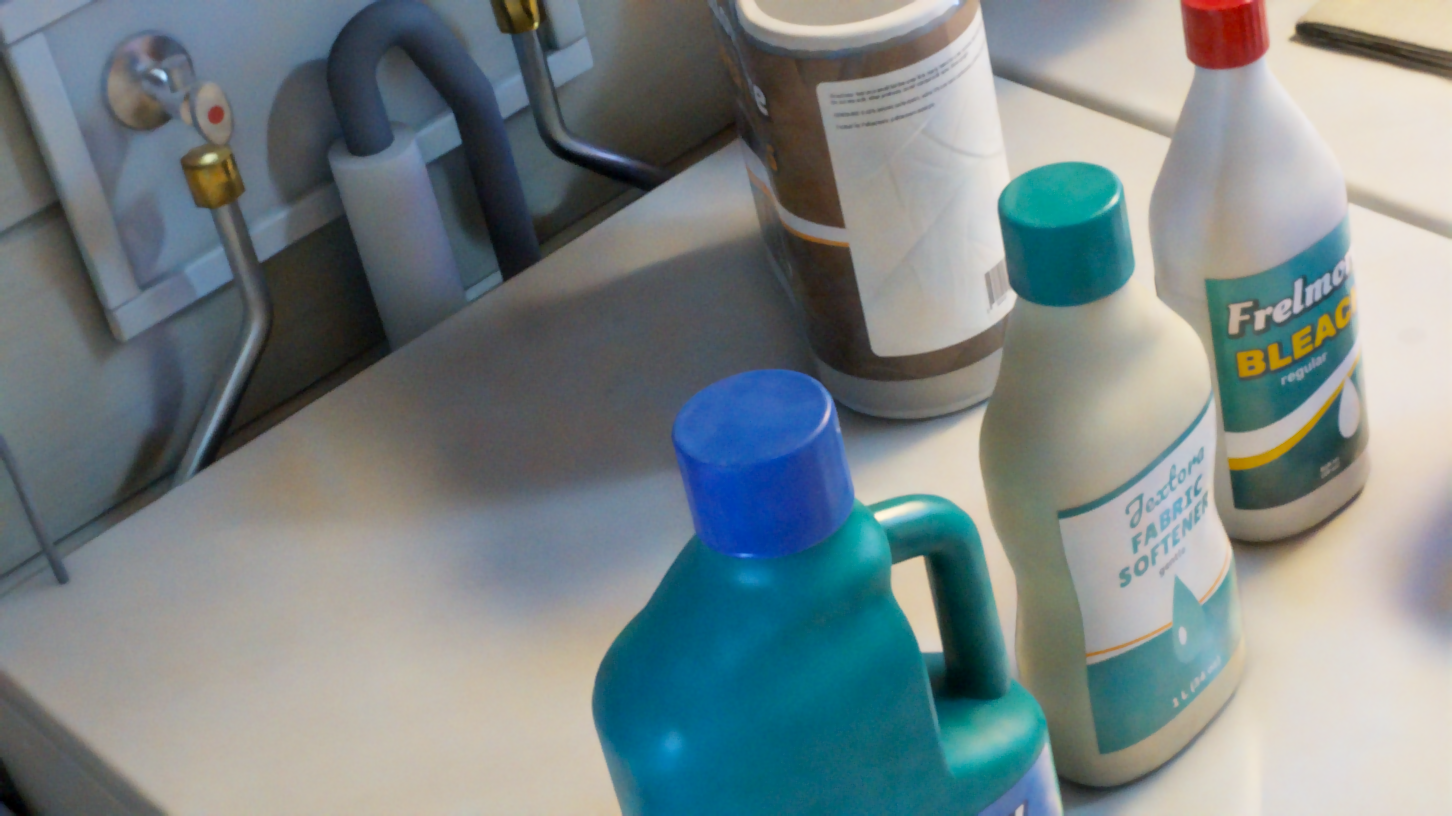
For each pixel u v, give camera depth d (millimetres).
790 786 999
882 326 1412
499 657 1360
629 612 1368
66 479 1595
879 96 1336
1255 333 1245
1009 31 1755
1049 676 1178
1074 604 1154
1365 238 1499
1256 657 1256
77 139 1512
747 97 1453
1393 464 1345
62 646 1437
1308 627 1265
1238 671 1235
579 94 1745
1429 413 1370
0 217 1513
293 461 1530
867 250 1387
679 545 1403
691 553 1013
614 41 1749
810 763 998
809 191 1381
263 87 1588
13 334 1543
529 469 1480
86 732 1377
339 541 1462
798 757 994
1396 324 1433
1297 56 1663
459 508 1465
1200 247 1226
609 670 1014
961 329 1417
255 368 1590
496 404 1535
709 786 989
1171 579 1174
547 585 1398
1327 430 1292
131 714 1381
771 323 1546
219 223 1546
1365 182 1542
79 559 1495
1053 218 1081
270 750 1338
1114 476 1120
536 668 1348
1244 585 1296
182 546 1486
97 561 1491
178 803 1321
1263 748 1209
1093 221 1076
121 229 1558
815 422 970
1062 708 1183
